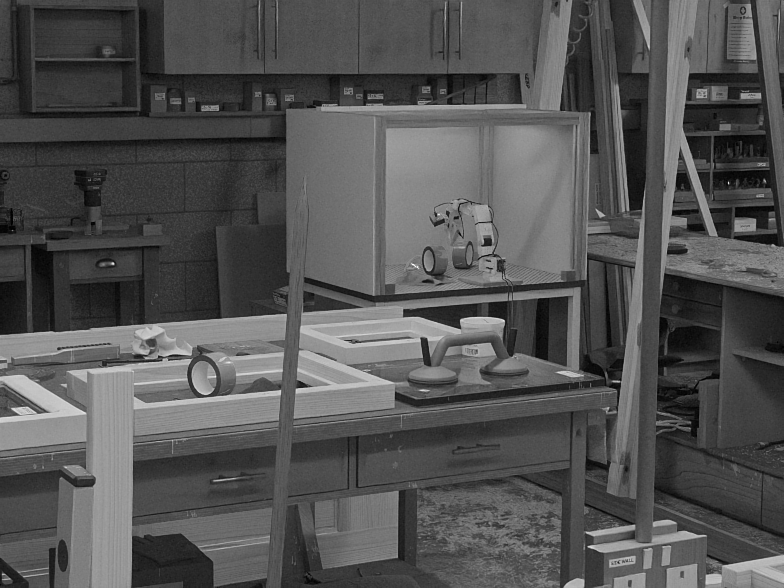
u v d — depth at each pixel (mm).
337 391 3655
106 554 1769
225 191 7684
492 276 5862
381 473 3742
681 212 8606
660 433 6267
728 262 6127
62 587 1758
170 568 4031
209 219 7666
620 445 5976
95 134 7256
